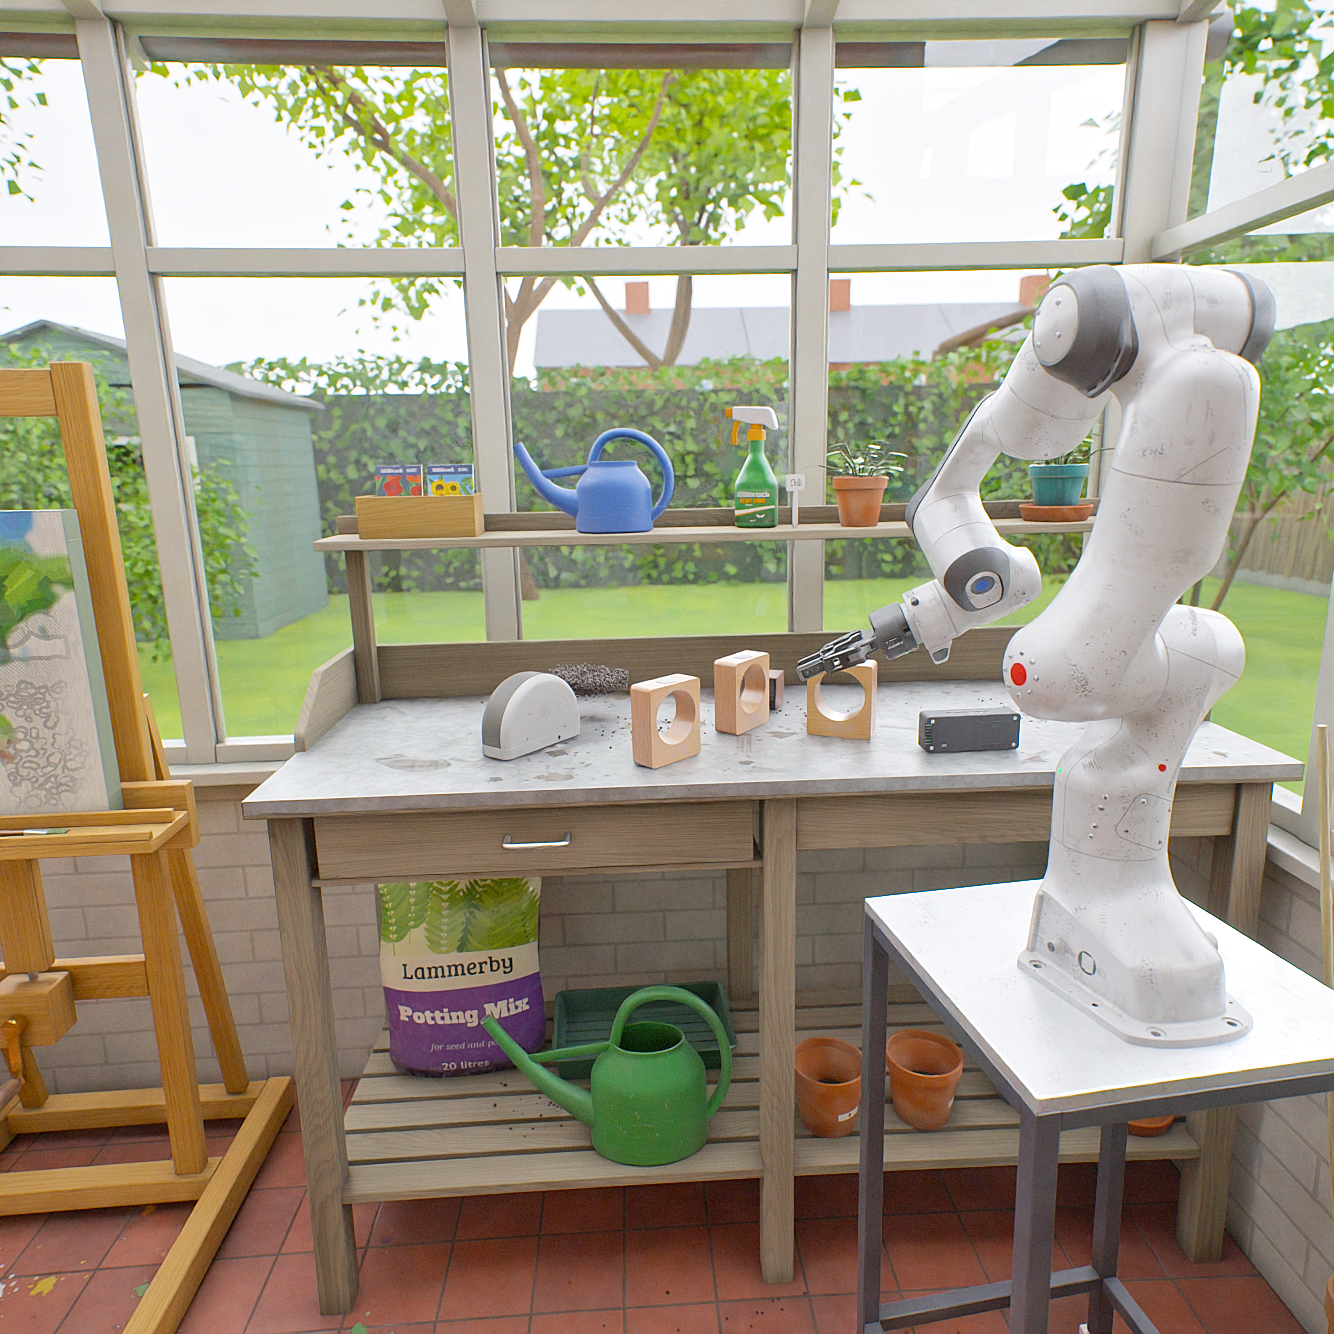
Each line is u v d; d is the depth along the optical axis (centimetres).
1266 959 100.6
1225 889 145.1
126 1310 154.3
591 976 206.6
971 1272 156.9
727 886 193.8
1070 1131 158.4
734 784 132.8
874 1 168.7
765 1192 151.5
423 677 183.7
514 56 179.8
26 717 145.5
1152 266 84.9
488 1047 172.6
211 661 190.9
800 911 205.9
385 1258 161.9
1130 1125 156.5
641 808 136.6
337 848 135.4
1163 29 173.4
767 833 138.0
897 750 145.5
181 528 183.1
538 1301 153.0
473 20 165.4
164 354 177.9
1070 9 170.8
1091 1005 91.0
